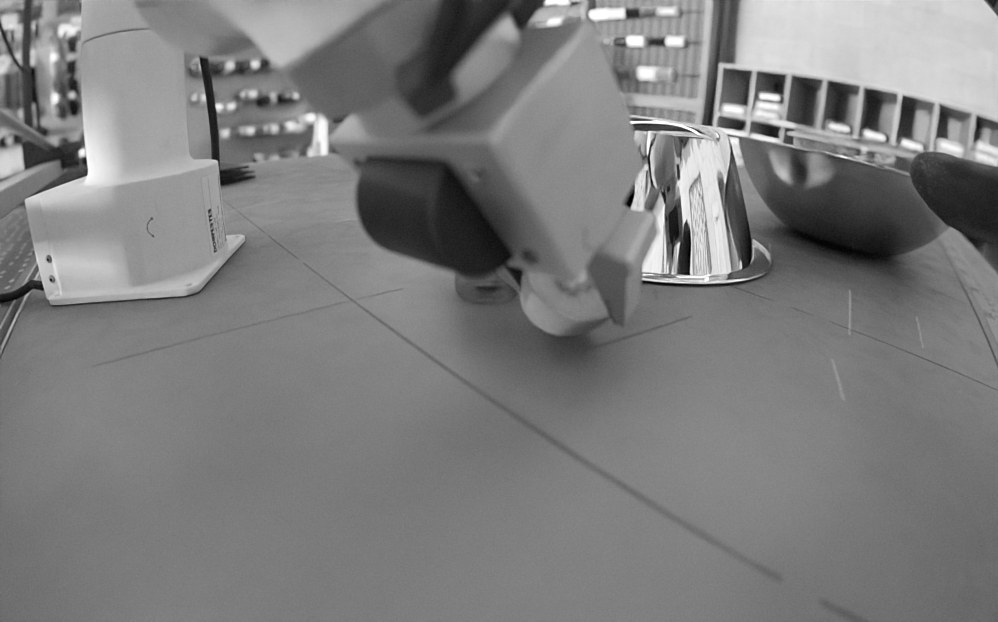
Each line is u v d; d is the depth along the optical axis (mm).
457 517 126
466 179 128
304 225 416
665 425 170
